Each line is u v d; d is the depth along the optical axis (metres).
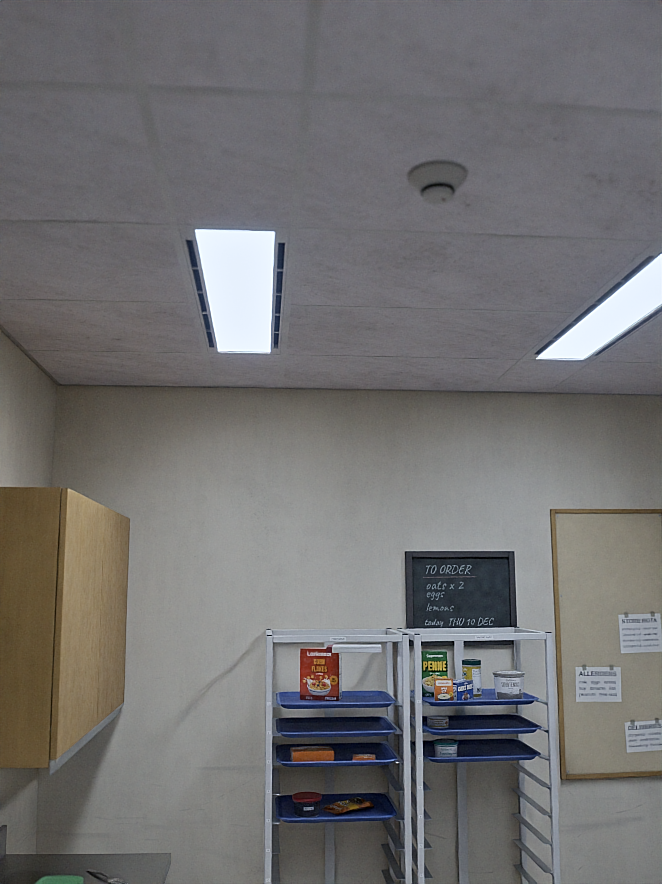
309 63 1.376
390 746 3.331
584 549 3.677
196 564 3.543
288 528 3.601
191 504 3.585
